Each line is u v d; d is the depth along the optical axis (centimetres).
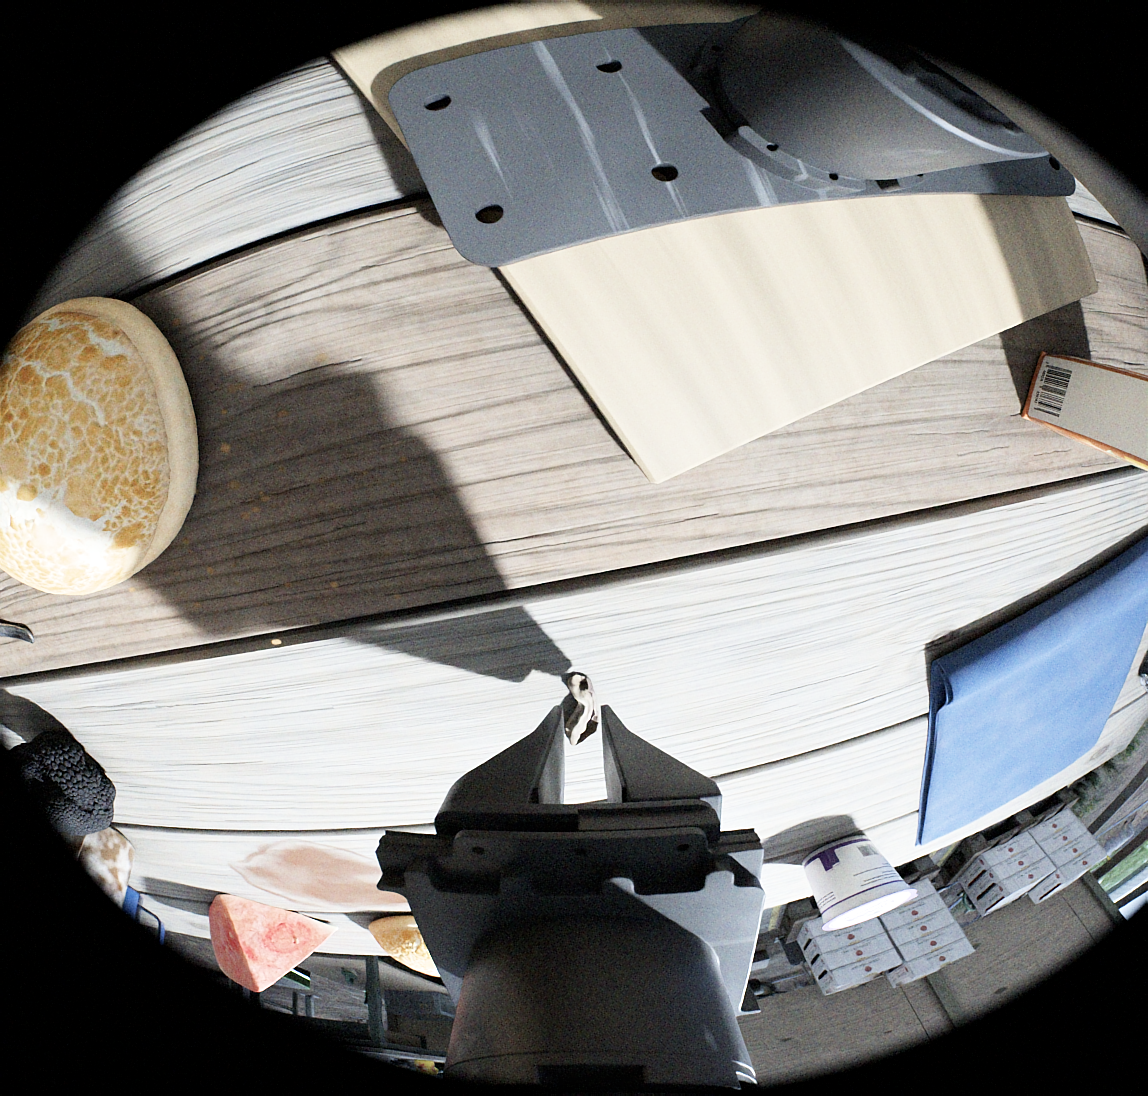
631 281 12.7
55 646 15.5
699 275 12.9
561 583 19.1
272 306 12.3
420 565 17.2
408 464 15.5
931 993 183.6
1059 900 213.6
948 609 22.9
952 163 7.5
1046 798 244.5
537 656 19.8
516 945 8.7
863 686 24.3
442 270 12.9
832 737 26.0
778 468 17.8
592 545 18.0
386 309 13.1
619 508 17.5
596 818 11.3
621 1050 5.3
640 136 9.8
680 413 14.8
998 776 33.8
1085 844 204.3
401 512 16.2
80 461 9.6
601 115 9.3
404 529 16.5
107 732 18.2
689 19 8.3
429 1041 186.3
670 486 17.4
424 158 9.2
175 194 9.3
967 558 21.6
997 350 16.9
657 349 13.8
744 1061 5.5
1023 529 21.5
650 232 12.1
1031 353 17.1
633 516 17.7
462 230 10.5
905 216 12.5
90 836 19.3
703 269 12.8
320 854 24.9
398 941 28.4
